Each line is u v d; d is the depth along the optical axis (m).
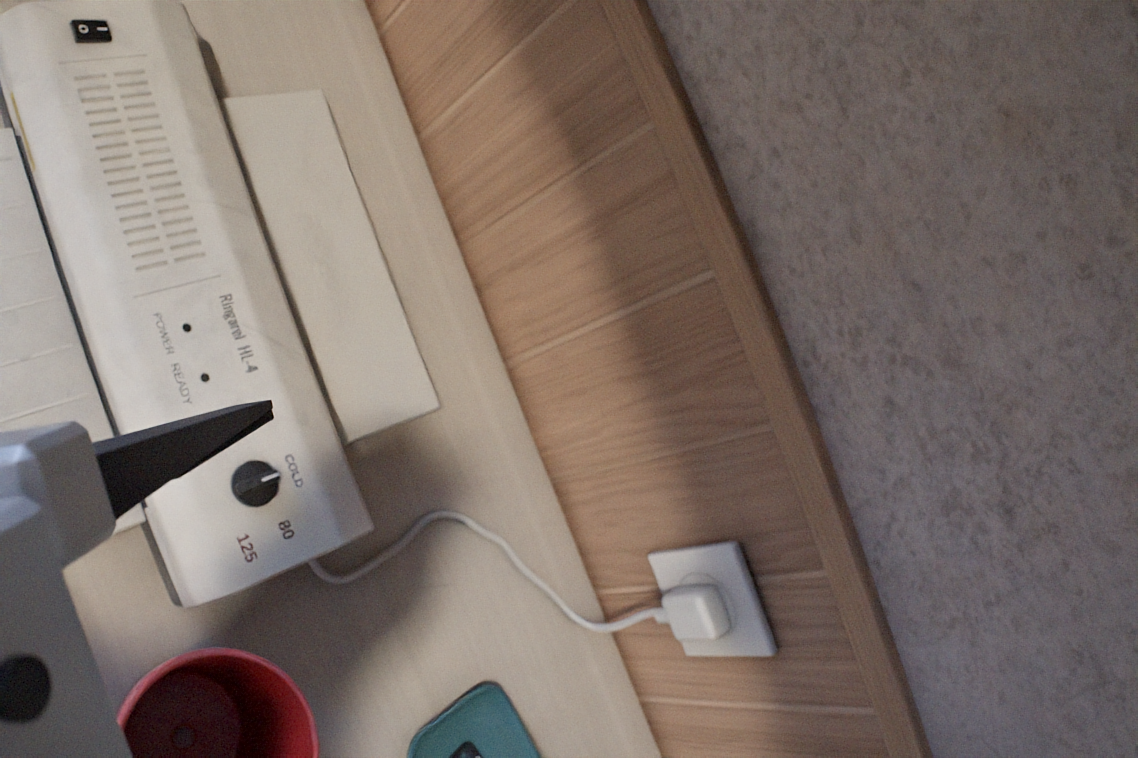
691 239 0.527
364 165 0.651
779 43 0.452
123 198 0.455
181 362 0.456
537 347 0.666
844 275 0.468
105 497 0.094
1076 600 0.418
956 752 0.498
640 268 0.564
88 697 0.078
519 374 0.689
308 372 0.512
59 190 0.442
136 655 0.476
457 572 0.621
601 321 0.607
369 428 0.569
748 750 0.623
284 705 0.451
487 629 0.625
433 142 0.682
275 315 0.503
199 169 0.486
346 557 0.573
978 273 0.412
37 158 0.442
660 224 0.541
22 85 0.441
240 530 0.456
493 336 0.699
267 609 0.531
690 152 0.504
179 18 0.505
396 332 0.598
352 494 0.510
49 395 0.449
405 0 0.659
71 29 0.451
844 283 0.469
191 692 0.482
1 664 0.068
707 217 0.509
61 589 0.077
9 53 0.441
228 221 0.493
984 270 0.409
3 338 0.440
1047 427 0.407
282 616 0.536
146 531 0.480
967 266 0.415
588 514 0.677
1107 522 0.396
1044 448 0.411
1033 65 0.362
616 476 0.641
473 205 0.669
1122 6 0.328
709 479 0.574
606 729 0.667
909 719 0.506
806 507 0.518
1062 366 0.393
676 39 0.500
